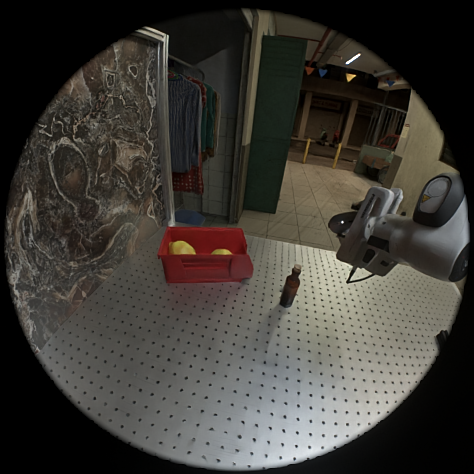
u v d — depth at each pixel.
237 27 1.638
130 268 0.633
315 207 3.355
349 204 3.663
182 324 0.486
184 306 0.532
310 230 2.646
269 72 2.065
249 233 2.439
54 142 0.342
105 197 0.520
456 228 0.240
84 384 0.336
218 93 1.833
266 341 0.470
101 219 0.521
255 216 2.852
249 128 2.161
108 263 0.579
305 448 0.286
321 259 0.766
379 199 0.429
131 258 0.672
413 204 3.325
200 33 1.714
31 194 0.321
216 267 0.588
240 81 1.796
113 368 0.376
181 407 0.336
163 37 0.518
